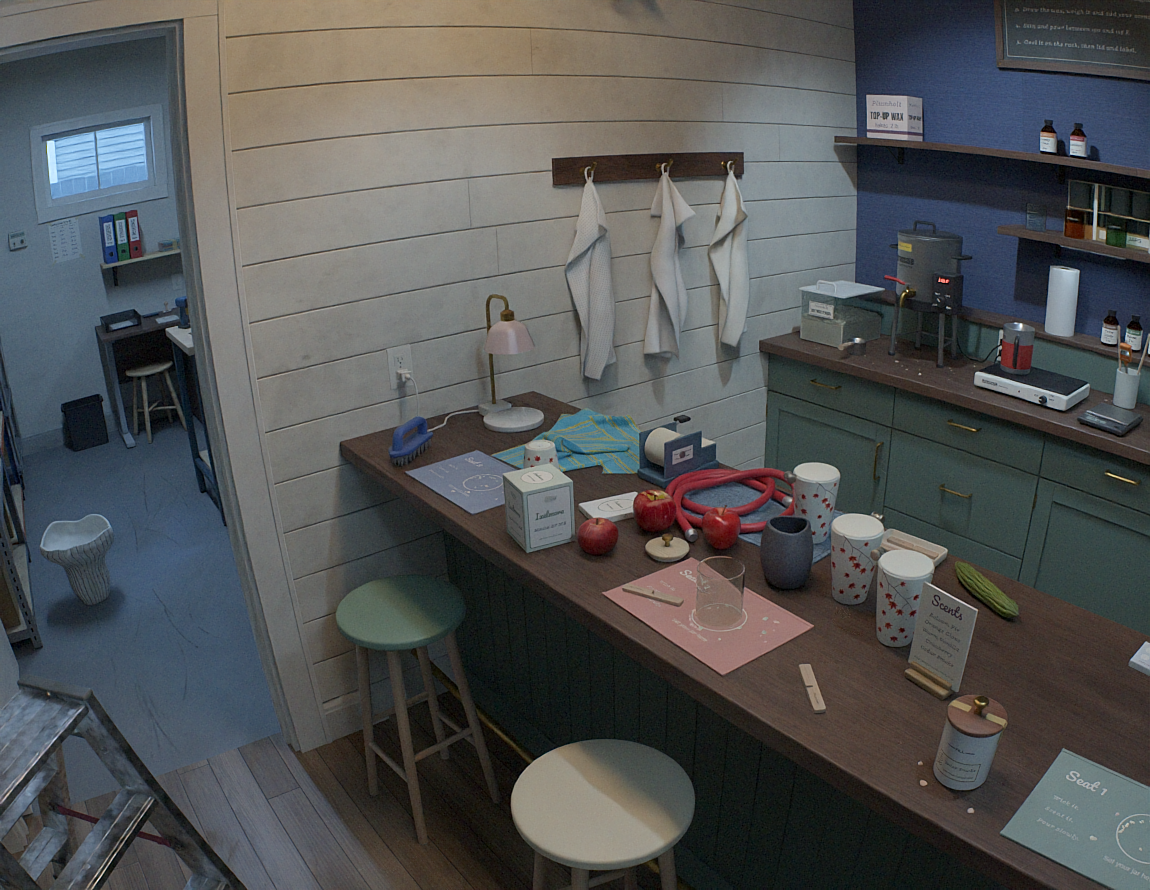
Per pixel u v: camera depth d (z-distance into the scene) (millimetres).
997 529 2477
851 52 2973
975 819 863
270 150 1830
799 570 1373
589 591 1434
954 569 1423
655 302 2655
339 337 2089
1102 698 1029
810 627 1287
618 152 2447
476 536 1644
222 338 1883
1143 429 2090
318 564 2229
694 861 1804
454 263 2230
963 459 2531
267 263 1914
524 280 2381
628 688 1861
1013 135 2561
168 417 5294
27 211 4451
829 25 2857
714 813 1712
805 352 2900
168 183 5016
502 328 2117
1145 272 2298
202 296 1840
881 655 1204
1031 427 2242
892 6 2768
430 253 2177
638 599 1397
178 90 1646
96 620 3000
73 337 4903
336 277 2036
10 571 2650
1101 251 2251
